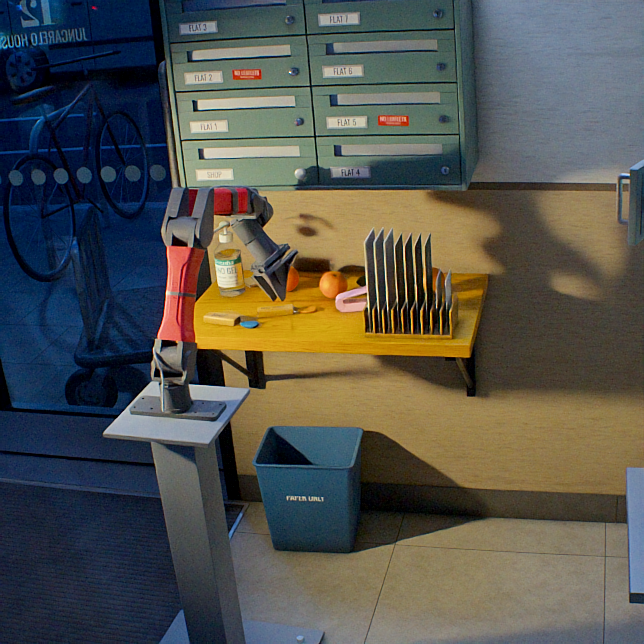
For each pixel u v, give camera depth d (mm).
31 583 2796
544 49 2358
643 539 1523
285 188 2379
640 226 1595
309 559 2831
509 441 2828
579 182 2474
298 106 2291
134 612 2653
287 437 2933
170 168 2816
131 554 2905
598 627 2444
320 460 2941
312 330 2381
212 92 2326
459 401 2813
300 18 2202
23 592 2758
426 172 2283
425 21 2139
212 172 2409
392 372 2827
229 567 2282
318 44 2218
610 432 2739
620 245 2514
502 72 2408
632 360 2635
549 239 2556
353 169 2321
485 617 2530
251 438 3036
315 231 2706
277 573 2782
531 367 2717
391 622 2548
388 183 2316
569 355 2675
